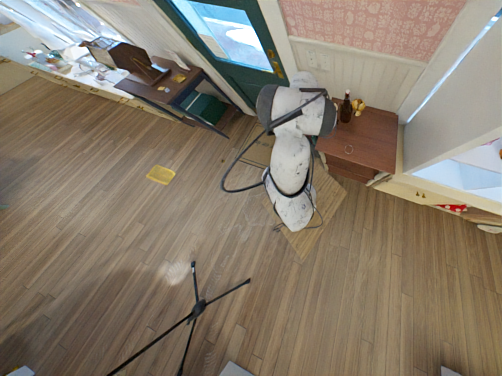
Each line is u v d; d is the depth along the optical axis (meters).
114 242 1.396
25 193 1.606
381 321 1.150
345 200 1.559
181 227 1.451
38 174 1.703
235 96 1.702
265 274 1.283
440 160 0.663
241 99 1.766
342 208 1.523
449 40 0.582
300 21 0.725
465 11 0.495
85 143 1.888
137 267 1.309
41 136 1.940
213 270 1.297
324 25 0.705
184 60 1.399
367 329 1.131
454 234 1.414
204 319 1.159
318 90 0.387
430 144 0.721
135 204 1.550
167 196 1.586
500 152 0.627
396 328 1.132
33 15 1.676
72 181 1.664
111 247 1.378
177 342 1.104
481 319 1.152
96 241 1.400
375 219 1.476
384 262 1.318
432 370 1.039
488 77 0.467
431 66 0.692
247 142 1.878
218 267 1.307
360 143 0.958
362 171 1.249
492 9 0.474
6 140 1.914
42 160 1.783
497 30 0.472
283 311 1.178
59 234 1.428
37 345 1.100
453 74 0.658
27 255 1.353
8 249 1.374
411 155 0.910
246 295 1.222
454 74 0.650
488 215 1.177
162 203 1.553
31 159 1.790
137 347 1.094
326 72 0.955
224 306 1.192
